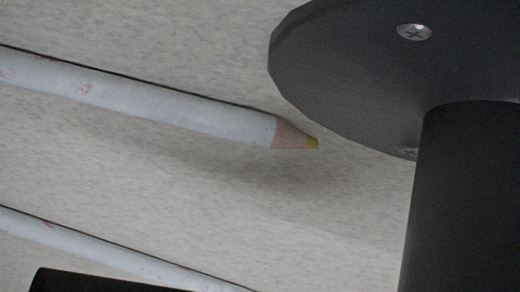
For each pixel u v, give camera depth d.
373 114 0.306
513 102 0.273
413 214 0.279
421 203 0.277
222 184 0.401
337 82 0.293
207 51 0.304
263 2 0.273
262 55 0.300
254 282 0.519
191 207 0.432
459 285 0.263
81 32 0.306
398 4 0.253
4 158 0.416
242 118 0.330
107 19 0.296
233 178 0.394
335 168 0.368
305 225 0.428
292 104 0.314
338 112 0.311
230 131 0.330
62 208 0.463
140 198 0.433
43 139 0.390
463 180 0.271
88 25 0.302
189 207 0.432
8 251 0.545
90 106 0.355
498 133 0.272
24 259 0.554
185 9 0.284
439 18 0.255
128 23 0.296
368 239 0.431
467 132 0.274
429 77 0.278
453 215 0.269
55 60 0.324
